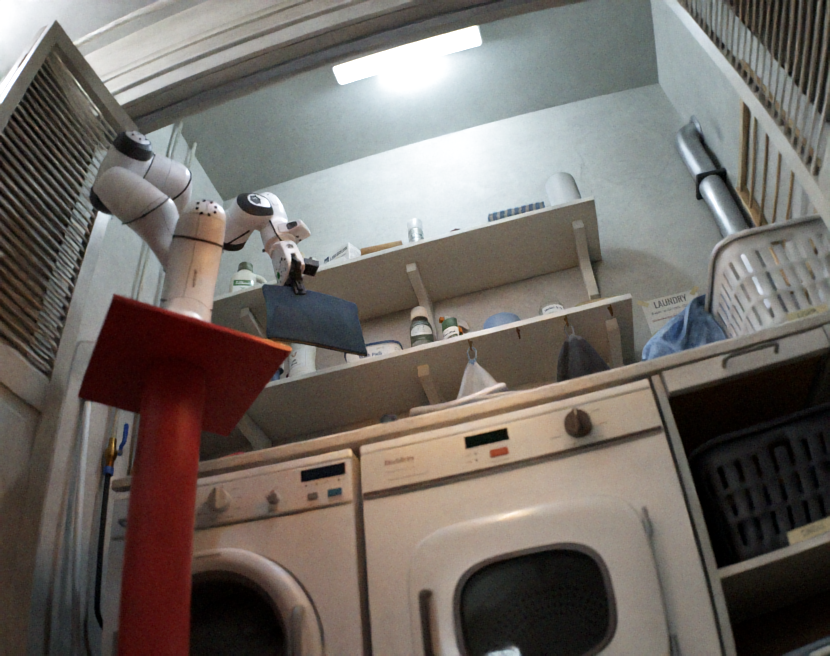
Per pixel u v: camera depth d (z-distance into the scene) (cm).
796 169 127.0
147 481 112.1
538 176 279.6
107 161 158.7
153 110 213.5
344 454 145.0
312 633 120.0
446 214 281.1
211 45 220.3
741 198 216.8
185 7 250.6
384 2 198.1
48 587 151.4
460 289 251.3
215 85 209.5
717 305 163.7
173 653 95.9
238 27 222.8
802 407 148.7
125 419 208.9
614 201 260.3
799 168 125.5
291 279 184.3
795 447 120.8
